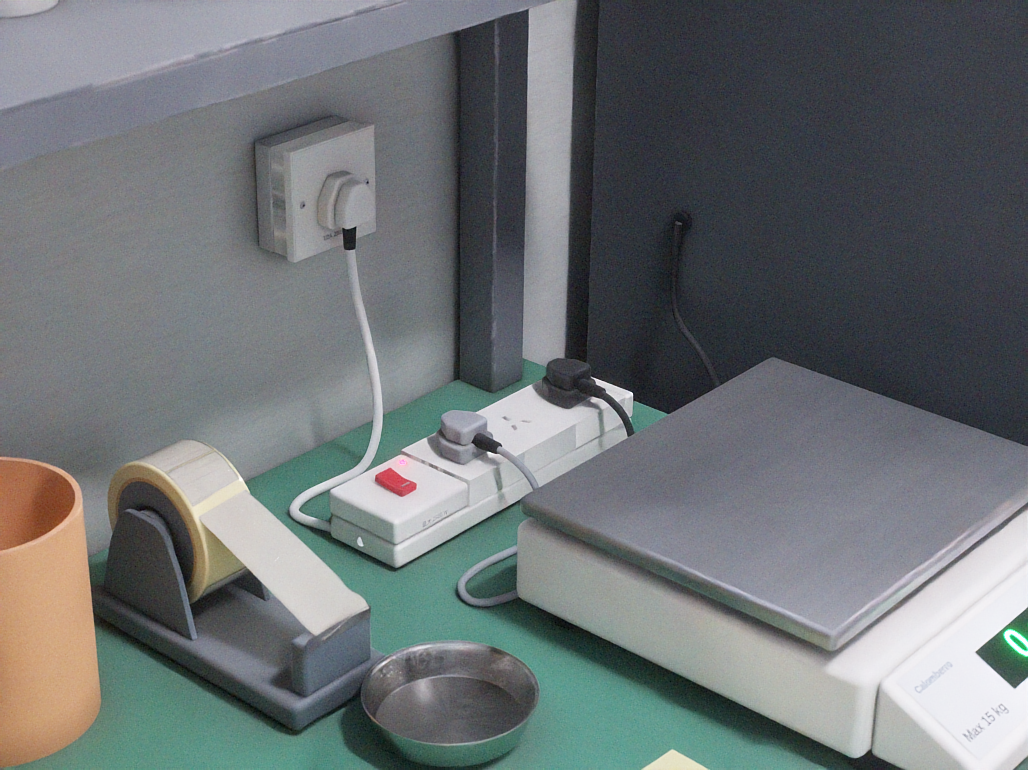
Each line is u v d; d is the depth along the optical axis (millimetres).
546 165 1717
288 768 1216
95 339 1382
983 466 1364
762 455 1374
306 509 1501
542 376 1713
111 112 994
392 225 1586
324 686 1253
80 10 1096
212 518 1276
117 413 1419
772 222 1606
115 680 1297
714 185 1633
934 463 1367
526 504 1315
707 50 1592
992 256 1480
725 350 1684
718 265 1658
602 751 1236
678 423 1416
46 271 1330
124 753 1227
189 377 1464
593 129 1754
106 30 1062
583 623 1328
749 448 1383
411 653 1281
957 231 1493
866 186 1534
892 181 1517
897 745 1195
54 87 972
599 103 1686
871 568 1242
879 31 1481
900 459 1372
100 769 1212
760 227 1615
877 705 1196
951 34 1441
